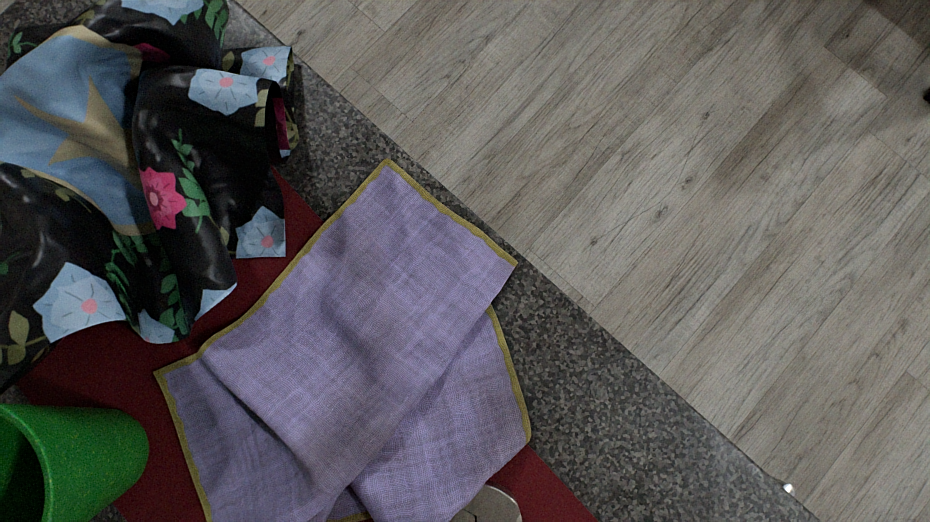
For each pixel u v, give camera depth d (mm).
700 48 1337
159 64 317
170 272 335
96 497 261
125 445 292
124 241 321
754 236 1275
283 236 337
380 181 348
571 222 1276
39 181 273
